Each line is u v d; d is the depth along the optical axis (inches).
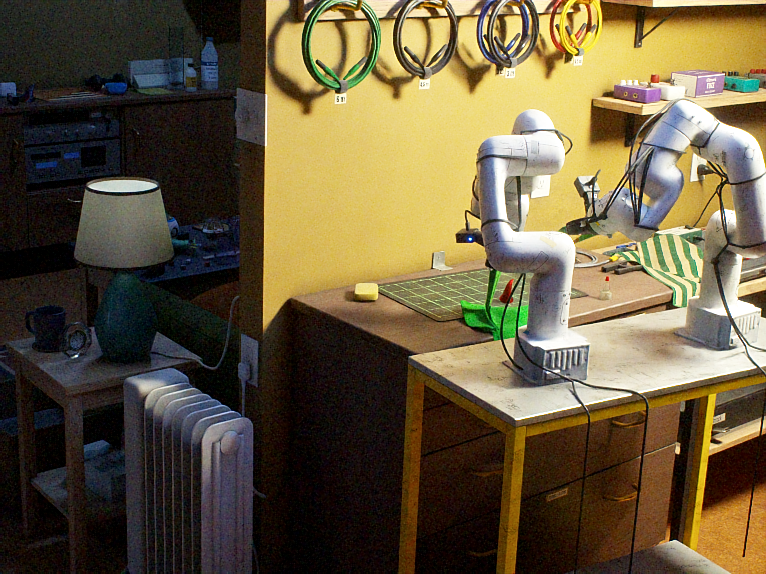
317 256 115.58
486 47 122.65
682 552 117.16
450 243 126.29
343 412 111.32
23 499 134.14
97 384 120.37
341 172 114.90
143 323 123.84
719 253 102.16
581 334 106.52
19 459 136.01
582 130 134.85
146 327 124.07
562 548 120.56
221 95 239.33
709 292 105.15
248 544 113.24
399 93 116.98
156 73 243.02
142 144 231.58
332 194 114.87
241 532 111.90
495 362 99.11
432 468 105.71
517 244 93.20
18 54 231.31
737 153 96.94
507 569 91.83
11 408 150.58
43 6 232.06
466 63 121.48
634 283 122.90
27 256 238.65
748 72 151.66
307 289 115.81
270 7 105.46
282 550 122.09
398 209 120.58
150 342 125.51
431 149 121.37
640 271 127.13
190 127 237.26
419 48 117.16
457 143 123.41
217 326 132.08
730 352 103.58
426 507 106.47
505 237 93.17
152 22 247.22
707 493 151.74
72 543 124.52
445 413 105.02
